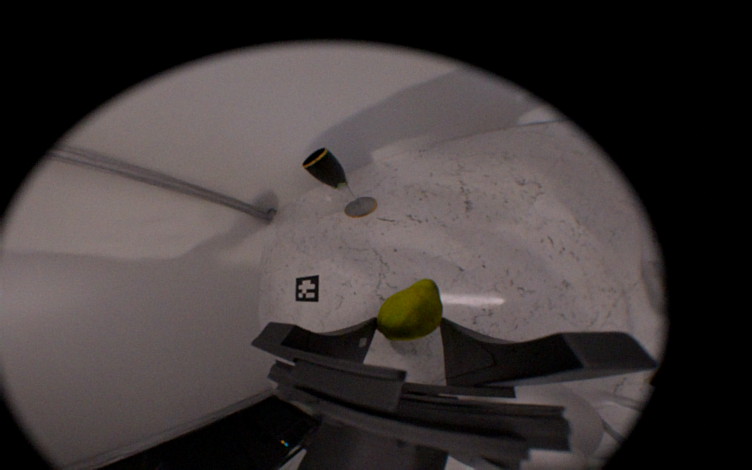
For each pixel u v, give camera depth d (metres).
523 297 0.077
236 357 0.376
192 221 0.211
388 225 0.175
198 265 0.263
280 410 2.042
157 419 0.132
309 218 0.275
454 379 0.055
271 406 2.136
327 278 0.260
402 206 0.152
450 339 0.074
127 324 0.136
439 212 0.122
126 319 0.135
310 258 0.282
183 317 0.248
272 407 2.107
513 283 0.084
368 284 0.213
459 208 0.103
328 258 0.254
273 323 0.057
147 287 0.169
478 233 0.099
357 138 0.090
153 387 0.157
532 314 0.070
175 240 0.196
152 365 0.170
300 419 1.878
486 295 0.109
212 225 0.258
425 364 0.163
